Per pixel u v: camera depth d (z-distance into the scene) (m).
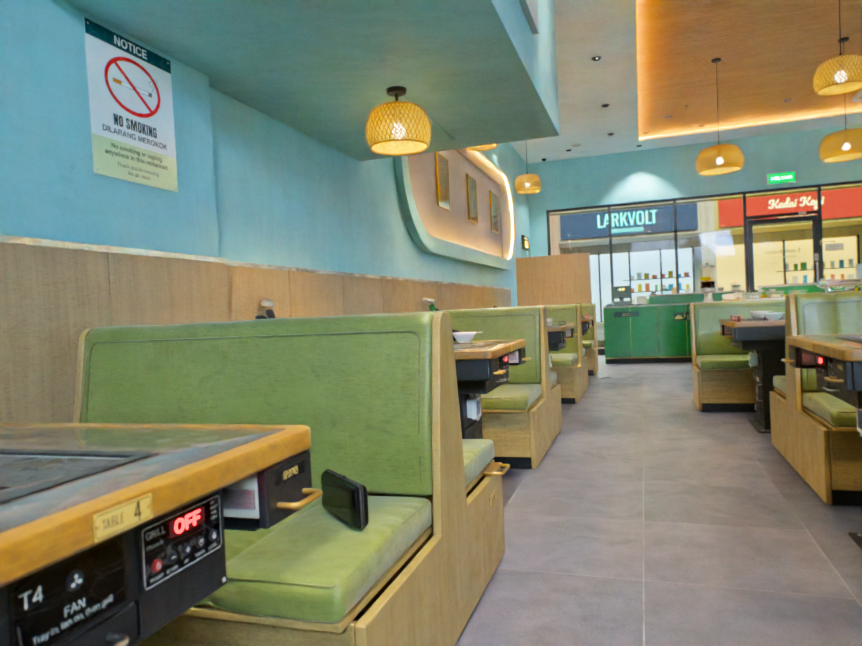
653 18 6.015
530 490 3.232
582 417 5.227
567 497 3.087
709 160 7.007
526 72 2.999
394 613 1.360
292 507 0.907
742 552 2.337
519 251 10.480
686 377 7.553
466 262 7.272
